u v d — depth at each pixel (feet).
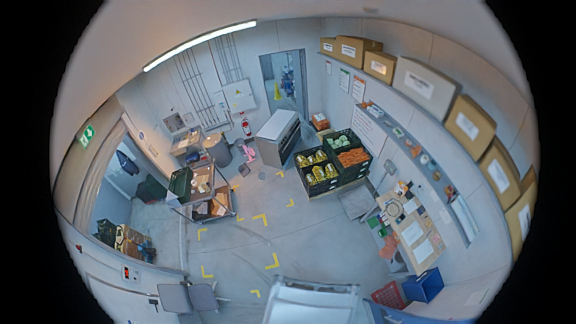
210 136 10.492
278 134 9.133
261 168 11.127
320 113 12.666
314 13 4.404
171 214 8.782
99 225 3.516
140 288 2.158
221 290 5.574
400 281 4.967
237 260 6.889
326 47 6.616
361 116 8.152
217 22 2.400
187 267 6.270
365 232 7.379
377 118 6.087
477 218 2.086
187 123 9.666
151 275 3.356
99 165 2.502
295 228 8.056
